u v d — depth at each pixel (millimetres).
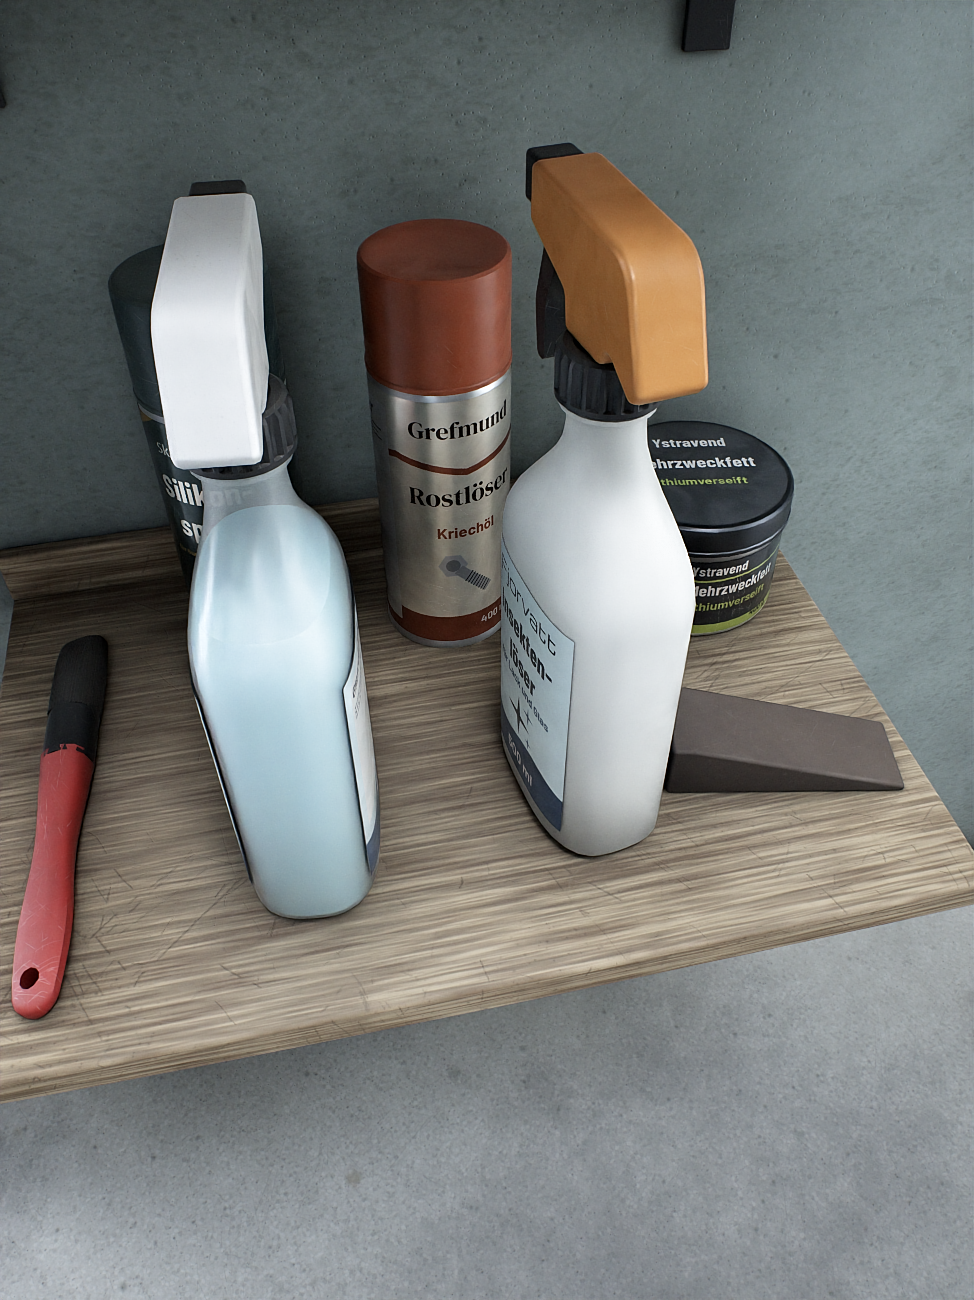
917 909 446
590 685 377
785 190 517
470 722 511
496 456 480
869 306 574
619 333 298
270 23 419
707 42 455
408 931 431
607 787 416
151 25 411
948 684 837
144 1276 780
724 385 591
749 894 442
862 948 971
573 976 420
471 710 517
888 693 828
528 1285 775
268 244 482
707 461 541
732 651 544
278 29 422
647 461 354
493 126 467
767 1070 891
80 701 492
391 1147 849
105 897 443
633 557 352
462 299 416
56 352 496
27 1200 819
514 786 484
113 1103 875
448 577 515
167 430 275
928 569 736
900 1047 903
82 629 561
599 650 363
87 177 445
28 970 407
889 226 542
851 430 633
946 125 510
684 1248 792
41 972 404
